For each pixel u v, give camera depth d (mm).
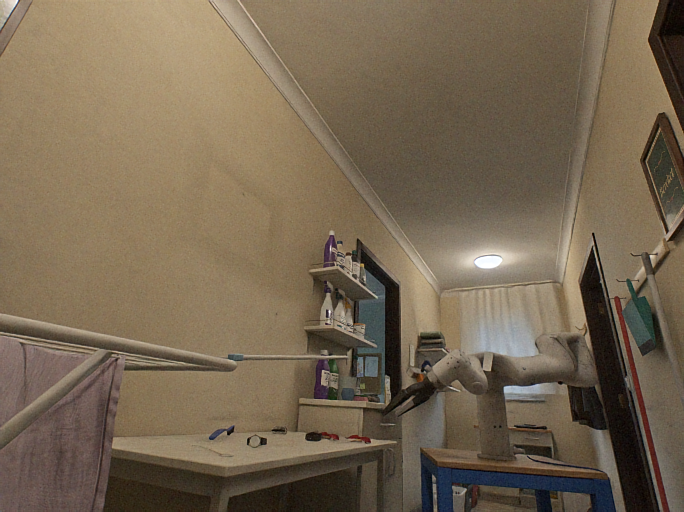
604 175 2080
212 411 1362
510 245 3929
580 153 2484
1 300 849
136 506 1067
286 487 1572
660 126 1221
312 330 2004
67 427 530
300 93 2169
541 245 3887
